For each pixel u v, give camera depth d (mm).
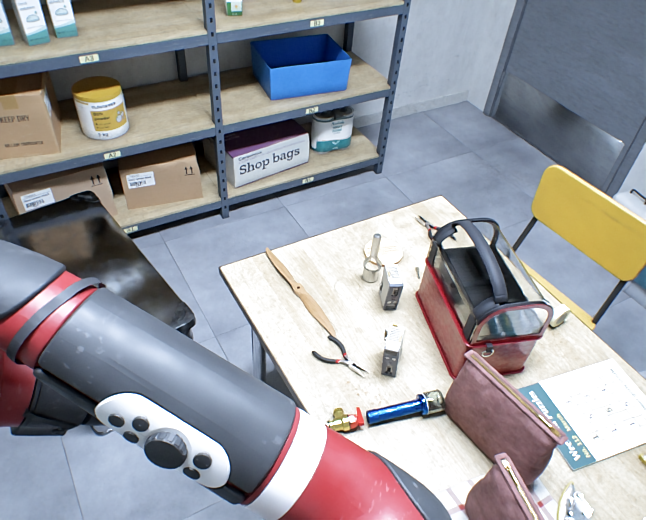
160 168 2360
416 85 3307
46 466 1743
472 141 3262
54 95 2178
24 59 1765
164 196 2466
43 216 2035
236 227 2592
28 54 1784
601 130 2841
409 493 443
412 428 1100
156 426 397
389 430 1093
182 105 2361
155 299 1794
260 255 1415
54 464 1750
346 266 1408
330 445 439
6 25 1776
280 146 2615
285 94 2442
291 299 1317
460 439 1090
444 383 1179
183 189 2475
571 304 1749
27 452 1771
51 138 2015
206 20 1970
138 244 2471
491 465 1056
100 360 389
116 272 1866
